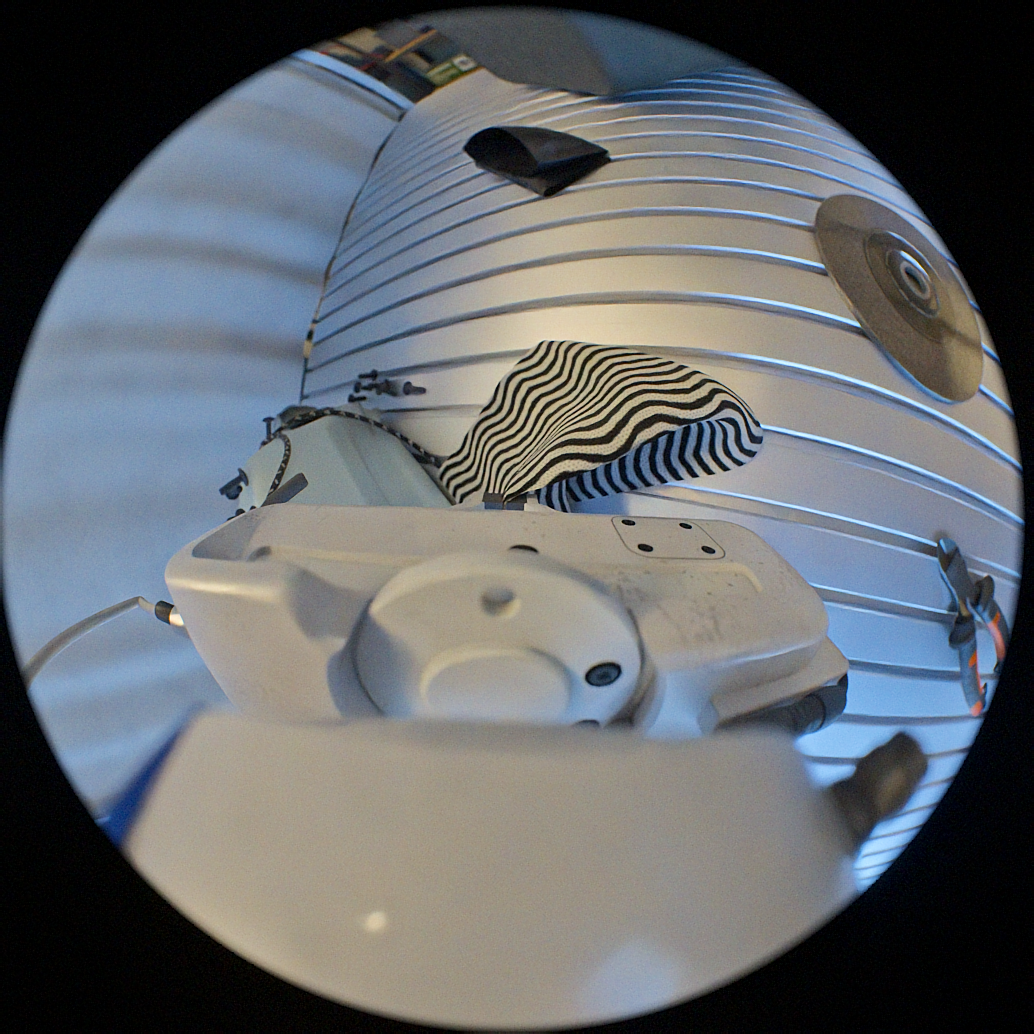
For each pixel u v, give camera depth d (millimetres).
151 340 191
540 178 177
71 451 116
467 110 213
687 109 89
